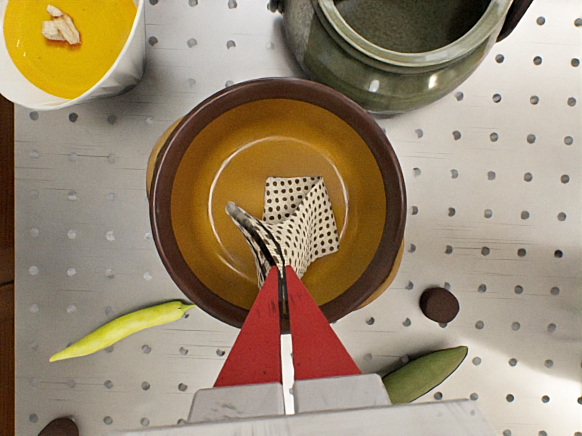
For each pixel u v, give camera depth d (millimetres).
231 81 317
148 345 328
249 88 230
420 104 271
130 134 316
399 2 301
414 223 325
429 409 60
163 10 311
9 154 386
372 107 273
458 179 323
